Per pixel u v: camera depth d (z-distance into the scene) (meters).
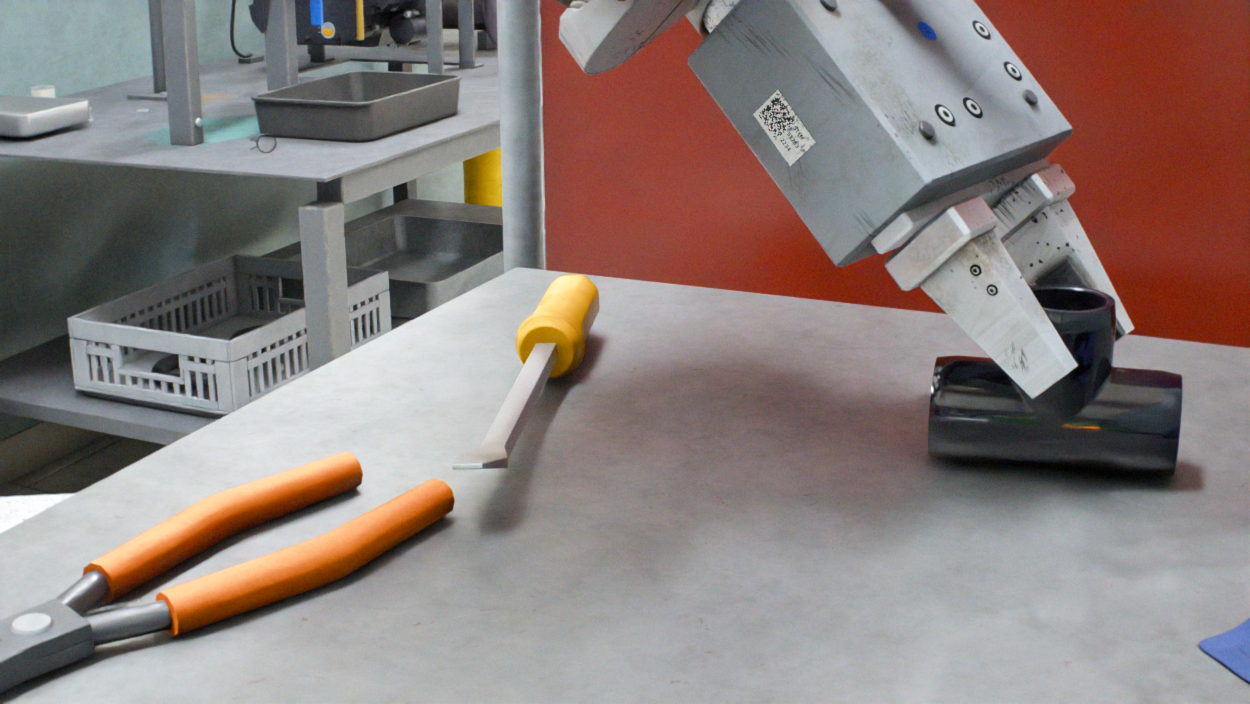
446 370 0.627
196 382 2.285
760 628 0.421
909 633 0.417
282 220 3.289
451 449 0.547
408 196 3.578
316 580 0.441
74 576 0.450
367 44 2.743
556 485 0.516
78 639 0.398
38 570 0.453
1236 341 0.708
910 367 0.625
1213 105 0.684
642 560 0.462
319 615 0.429
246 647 0.411
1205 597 0.430
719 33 0.504
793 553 0.465
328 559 0.443
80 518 0.490
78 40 2.676
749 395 0.596
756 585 0.446
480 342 0.661
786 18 0.487
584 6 0.506
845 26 0.493
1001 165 0.513
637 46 0.526
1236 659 0.394
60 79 2.648
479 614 0.430
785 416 0.575
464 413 0.580
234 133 2.220
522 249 0.836
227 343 2.174
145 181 2.885
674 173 0.799
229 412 2.207
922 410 0.579
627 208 0.815
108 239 2.811
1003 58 0.544
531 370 0.575
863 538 0.474
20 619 0.399
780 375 0.618
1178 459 0.529
